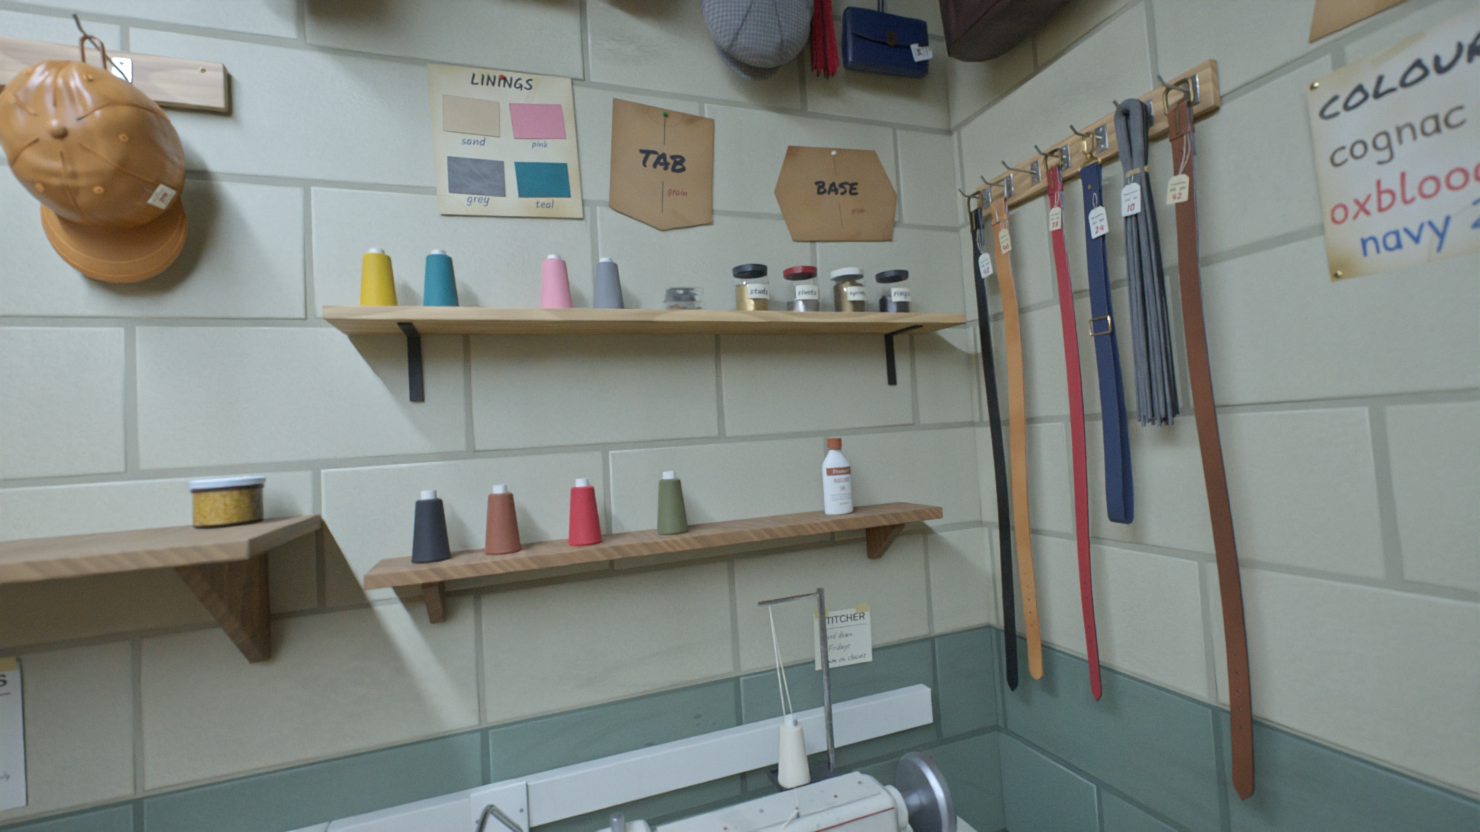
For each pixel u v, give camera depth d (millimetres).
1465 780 711
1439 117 704
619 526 1139
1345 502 803
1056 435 1216
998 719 1393
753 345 1252
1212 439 900
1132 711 1091
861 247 1355
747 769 1158
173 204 902
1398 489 755
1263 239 876
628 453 1154
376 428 1016
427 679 1018
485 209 1090
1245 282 899
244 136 978
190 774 906
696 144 1234
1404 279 741
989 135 1344
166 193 866
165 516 915
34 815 848
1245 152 892
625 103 1189
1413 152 726
